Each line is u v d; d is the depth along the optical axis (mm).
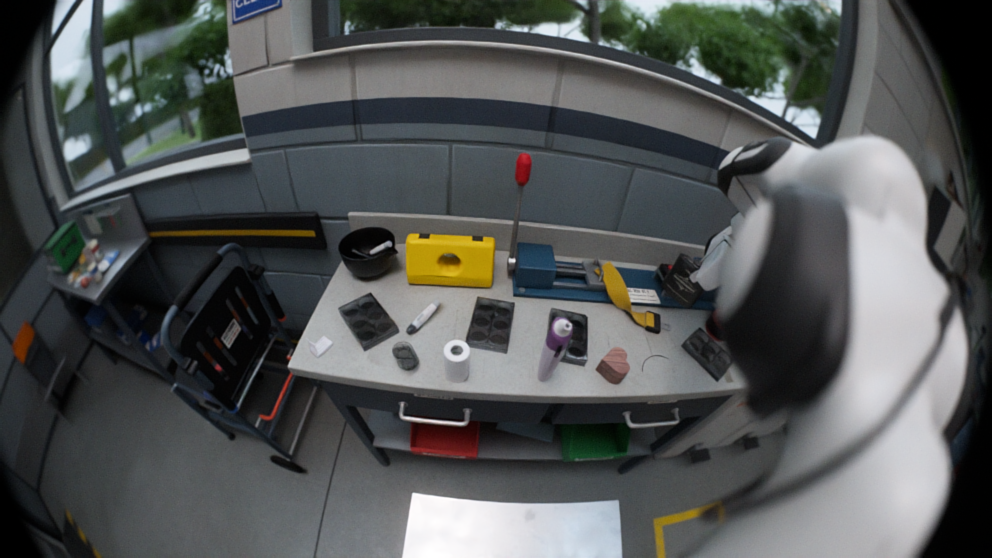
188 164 706
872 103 308
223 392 657
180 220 790
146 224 792
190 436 1031
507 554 434
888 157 57
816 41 3347
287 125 629
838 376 59
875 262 53
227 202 779
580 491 1101
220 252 675
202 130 4073
